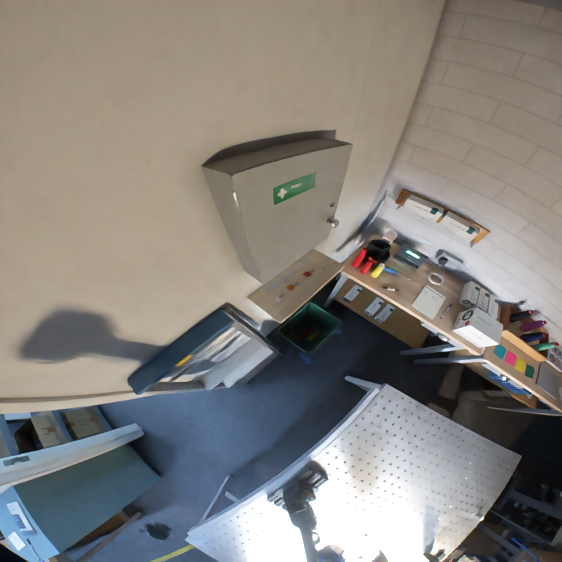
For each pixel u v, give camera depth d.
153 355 0.442
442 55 0.248
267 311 0.626
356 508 0.327
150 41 0.056
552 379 0.505
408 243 1.099
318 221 0.473
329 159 0.306
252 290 0.660
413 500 0.318
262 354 1.030
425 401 1.156
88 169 0.121
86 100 0.070
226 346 0.891
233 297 0.588
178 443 0.908
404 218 0.986
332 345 1.511
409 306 0.868
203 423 1.049
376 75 0.260
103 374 0.311
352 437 0.577
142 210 0.206
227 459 0.870
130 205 0.188
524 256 0.607
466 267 0.908
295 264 0.753
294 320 1.366
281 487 0.403
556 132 0.218
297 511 0.282
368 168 0.637
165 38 0.060
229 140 0.220
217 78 0.131
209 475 0.757
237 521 0.273
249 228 0.296
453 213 0.743
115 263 0.221
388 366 1.381
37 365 0.158
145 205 0.205
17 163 0.062
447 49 0.218
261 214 0.293
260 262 0.404
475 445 0.458
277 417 1.126
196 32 0.068
